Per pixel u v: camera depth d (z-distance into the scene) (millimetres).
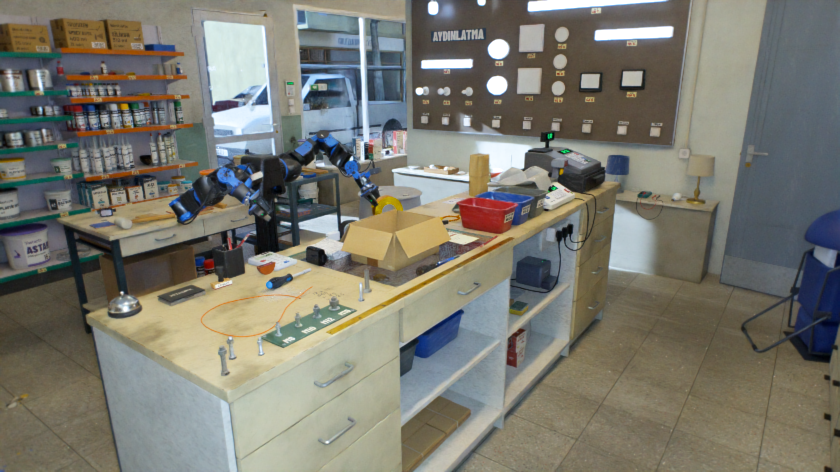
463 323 2408
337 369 1395
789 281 3759
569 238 2864
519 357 2755
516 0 4686
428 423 2236
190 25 5174
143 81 4871
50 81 4078
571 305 2952
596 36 4339
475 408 2410
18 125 4161
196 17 5210
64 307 3730
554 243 2787
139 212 3266
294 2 6116
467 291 1845
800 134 3535
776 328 3376
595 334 3309
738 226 3912
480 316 2342
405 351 1970
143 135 4952
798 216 3641
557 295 2791
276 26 5973
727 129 4020
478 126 5208
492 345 2257
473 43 5027
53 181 4420
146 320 1426
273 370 1195
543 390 2722
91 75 4206
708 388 2733
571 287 2926
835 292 2872
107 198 4494
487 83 5041
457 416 2281
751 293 3918
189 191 1829
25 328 3424
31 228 4129
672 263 4184
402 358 1983
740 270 3965
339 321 1416
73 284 4145
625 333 3319
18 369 2940
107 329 1399
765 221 3784
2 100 4053
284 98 6228
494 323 2307
